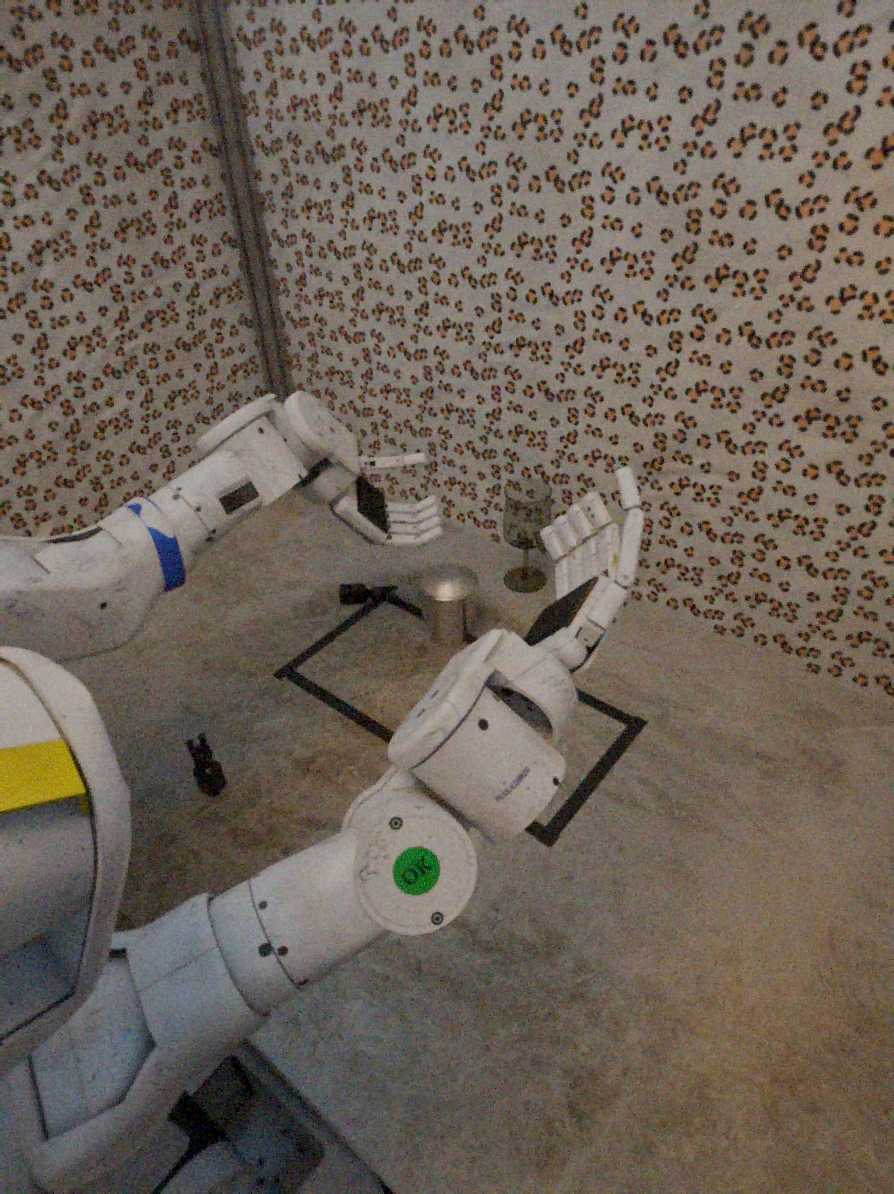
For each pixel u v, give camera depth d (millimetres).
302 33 1093
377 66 1045
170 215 1246
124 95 1124
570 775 987
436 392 1295
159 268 1266
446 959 809
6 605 642
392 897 464
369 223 1196
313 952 454
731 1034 742
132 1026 431
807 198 805
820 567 1015
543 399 1160
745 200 844
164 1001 431
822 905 839
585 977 789
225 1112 1183
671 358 995
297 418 846
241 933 451
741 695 1082
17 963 295
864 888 852
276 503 1529
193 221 1281
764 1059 724
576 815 940
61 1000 299
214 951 443
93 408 1268
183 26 1152
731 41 776
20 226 1082
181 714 1096
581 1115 694
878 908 834
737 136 816
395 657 1170
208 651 1197
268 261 1379
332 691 1120
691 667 1129
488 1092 712
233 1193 852
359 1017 767
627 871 879
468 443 1309
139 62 1123
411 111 1048
